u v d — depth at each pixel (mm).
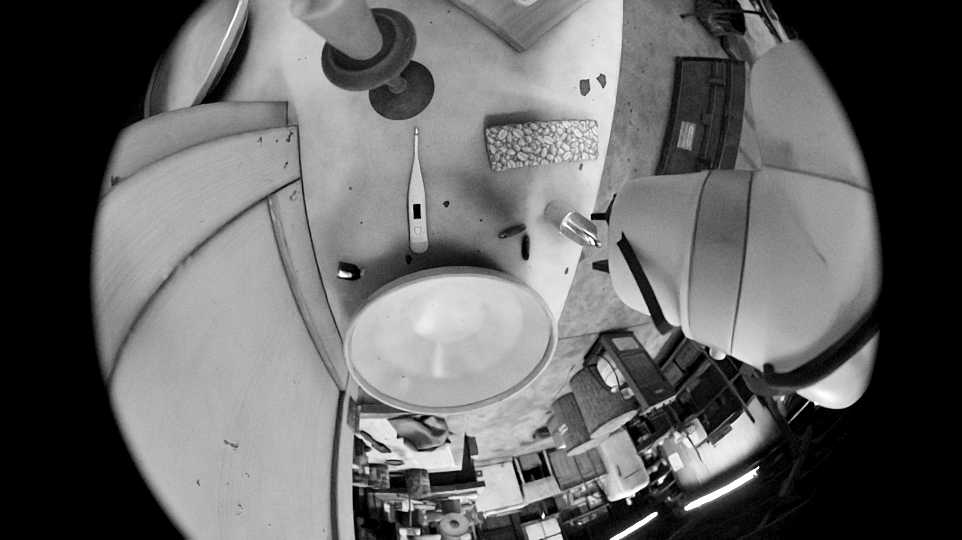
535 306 252
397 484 974
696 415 1865
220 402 69
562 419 2253
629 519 2648
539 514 3010
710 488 2413
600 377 2027
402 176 216
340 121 170
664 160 1076
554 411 2420
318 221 217
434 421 541
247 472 67
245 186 99
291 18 82
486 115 199
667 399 1335
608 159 1088
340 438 224
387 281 275
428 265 276
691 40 635
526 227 268
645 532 2243
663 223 85
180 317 51
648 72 812
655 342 2323
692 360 2194
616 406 1743
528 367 308
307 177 189
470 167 225
